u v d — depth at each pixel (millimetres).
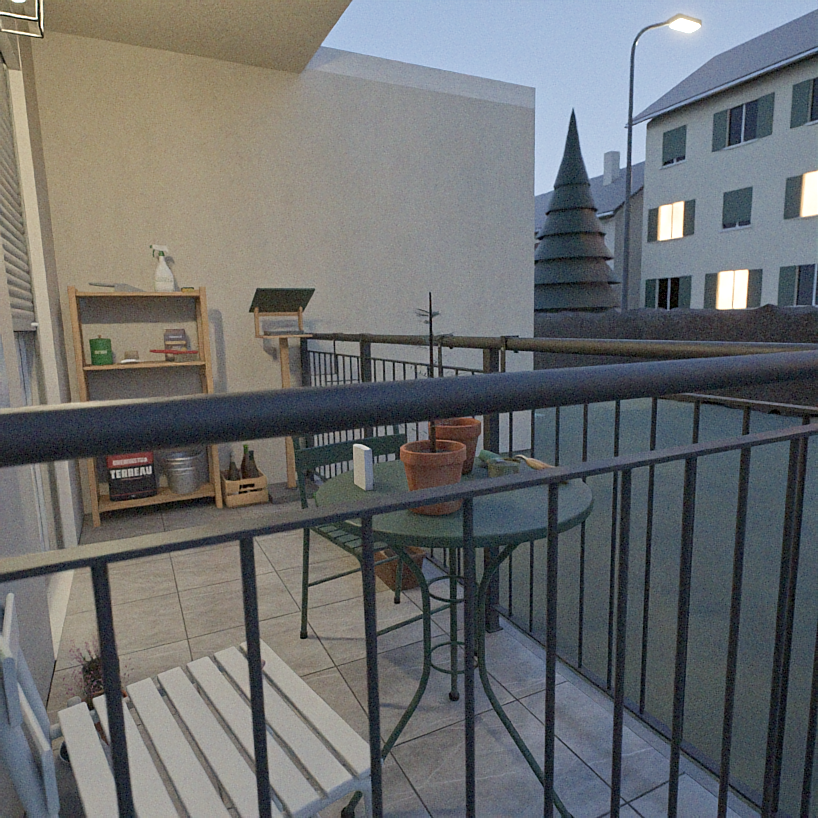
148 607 2243
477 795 1318
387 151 3958
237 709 941
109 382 3379
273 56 3394
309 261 3814
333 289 3910
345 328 3983
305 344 3821
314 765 818
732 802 1283
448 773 1384
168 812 744
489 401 561
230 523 491
